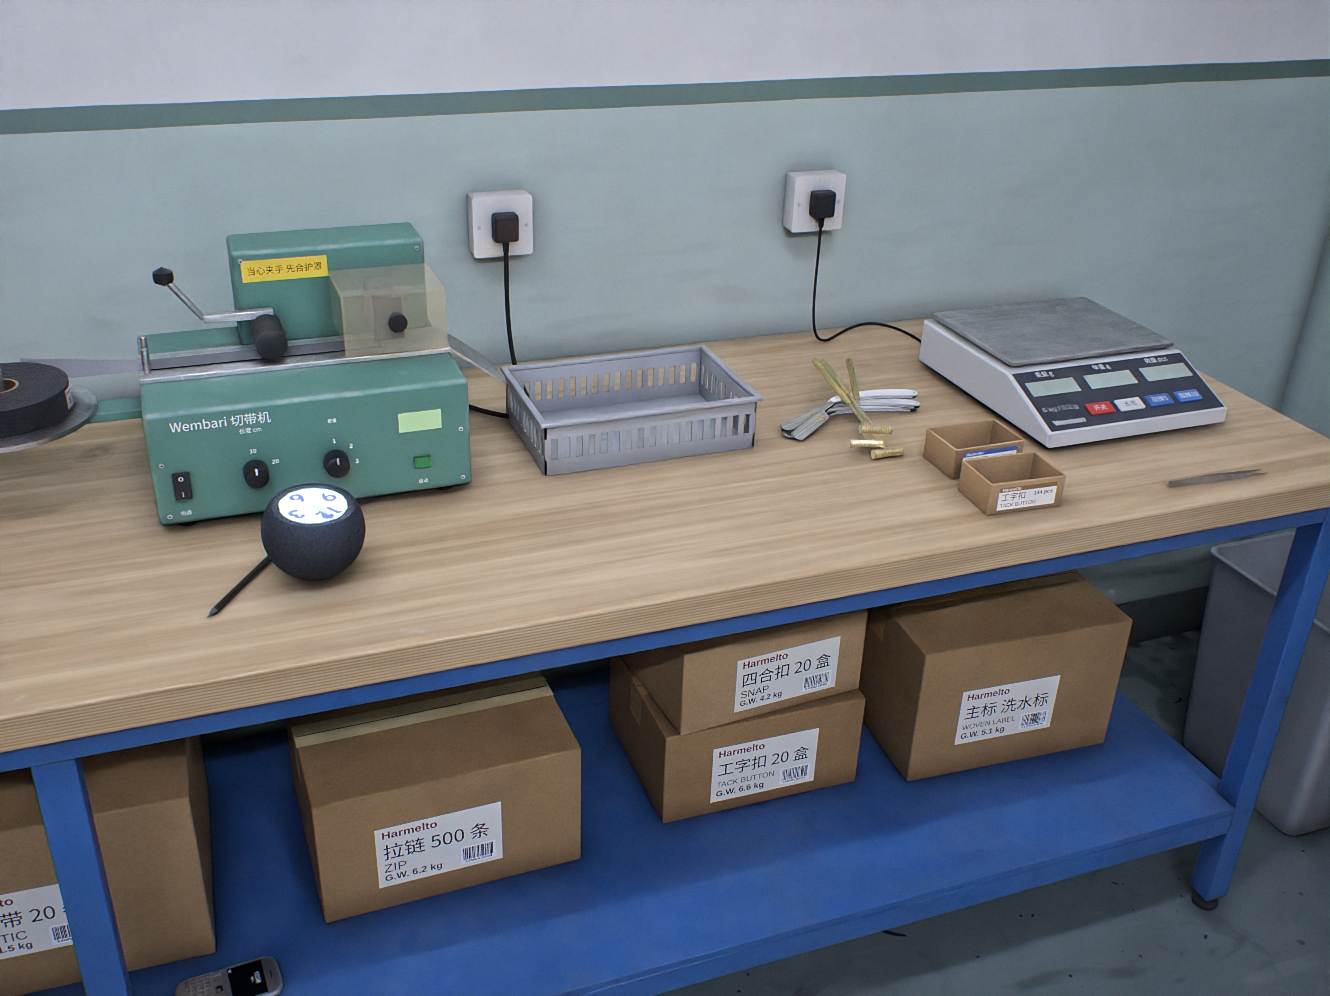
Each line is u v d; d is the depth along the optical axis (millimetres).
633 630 1378
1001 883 1853
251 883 1780
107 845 1543
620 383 1813
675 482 1619
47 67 1570
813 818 1929
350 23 1669
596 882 1801
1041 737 2056
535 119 1810
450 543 1467
